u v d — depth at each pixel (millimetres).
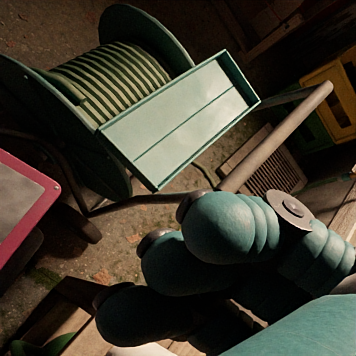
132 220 1134
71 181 732
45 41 923
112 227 1080
